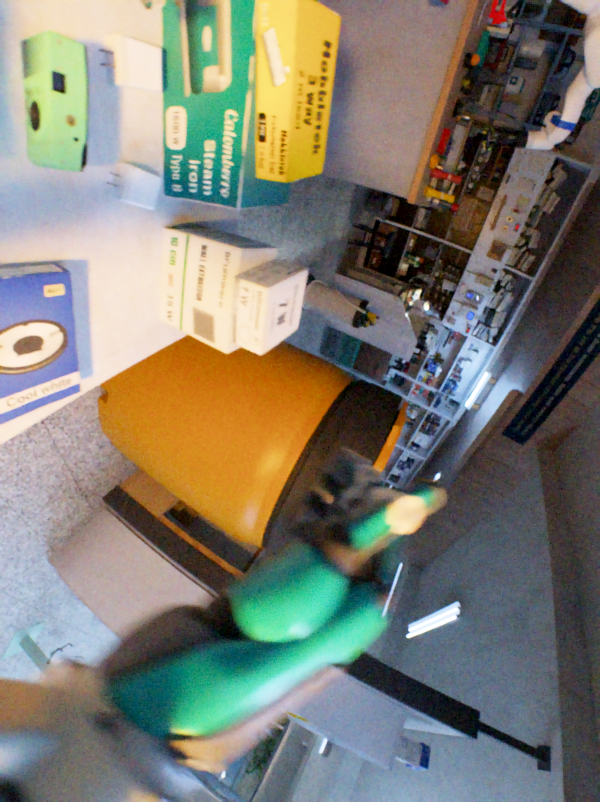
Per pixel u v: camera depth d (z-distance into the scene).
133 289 0.437
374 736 1.046
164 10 0.247
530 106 2.316
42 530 1.243
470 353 3.817
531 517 2.135
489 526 3.160
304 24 0.223
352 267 3.879
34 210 0.261
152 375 1.207
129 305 0.445
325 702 1.131
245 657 0.051
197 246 0.415
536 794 0.882
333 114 1.333
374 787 2.077
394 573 0.081
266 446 1.060
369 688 1.182
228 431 1.094
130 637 0.053
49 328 0.308
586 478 1.961
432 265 3.681
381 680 1.161
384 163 1.368
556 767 0.887
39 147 0.214
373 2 0.985
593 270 1.941
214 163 0.336
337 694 1.163
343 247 3.266
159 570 1.451
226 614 0.057
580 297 2.021
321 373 1.251
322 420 1.124
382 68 1.126
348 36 1.101
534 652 1.372
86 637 1.899
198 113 0.305
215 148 0.323
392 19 0.996
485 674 1.854
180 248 0.430
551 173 2.438
